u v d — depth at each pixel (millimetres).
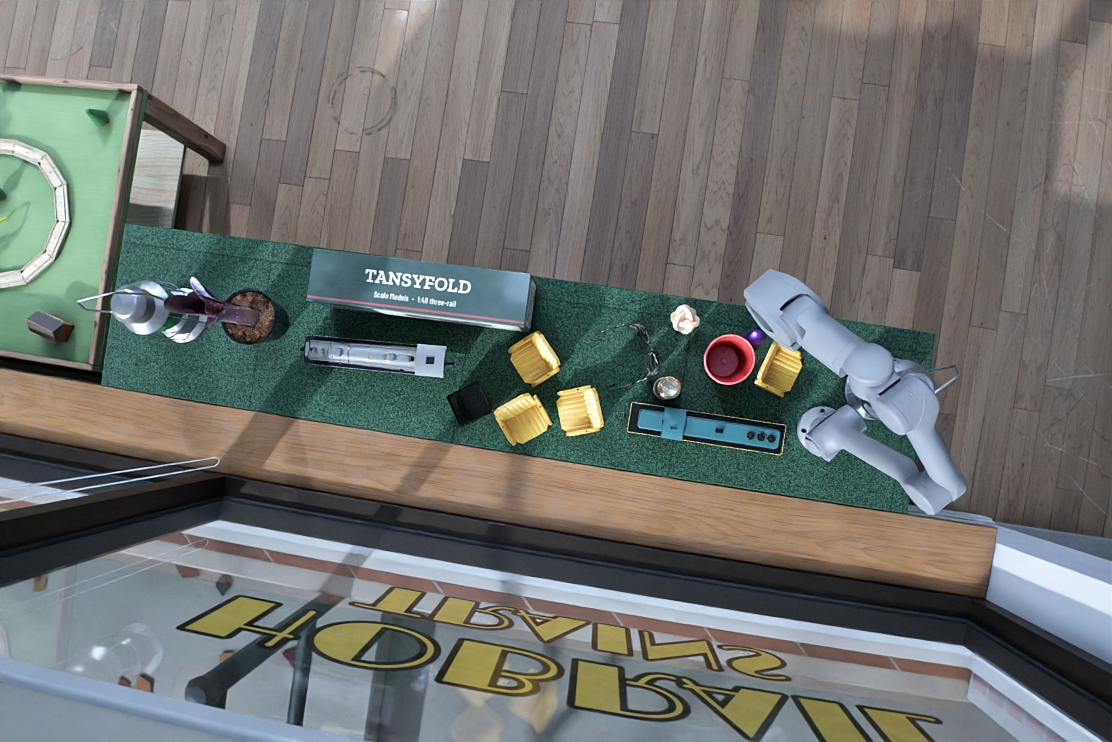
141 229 1781
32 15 2432
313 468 1739
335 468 1734
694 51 2226
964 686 1629
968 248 2151
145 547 1809
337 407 1734
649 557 1648
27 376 1809
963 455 2151
